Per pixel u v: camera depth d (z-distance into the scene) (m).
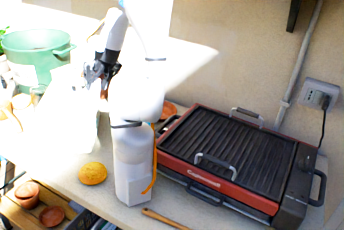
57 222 1.287
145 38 0.491
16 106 0.953
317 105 0.796
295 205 0.587
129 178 0.621
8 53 0.945
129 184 0.622
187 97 1.066
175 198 0.703
